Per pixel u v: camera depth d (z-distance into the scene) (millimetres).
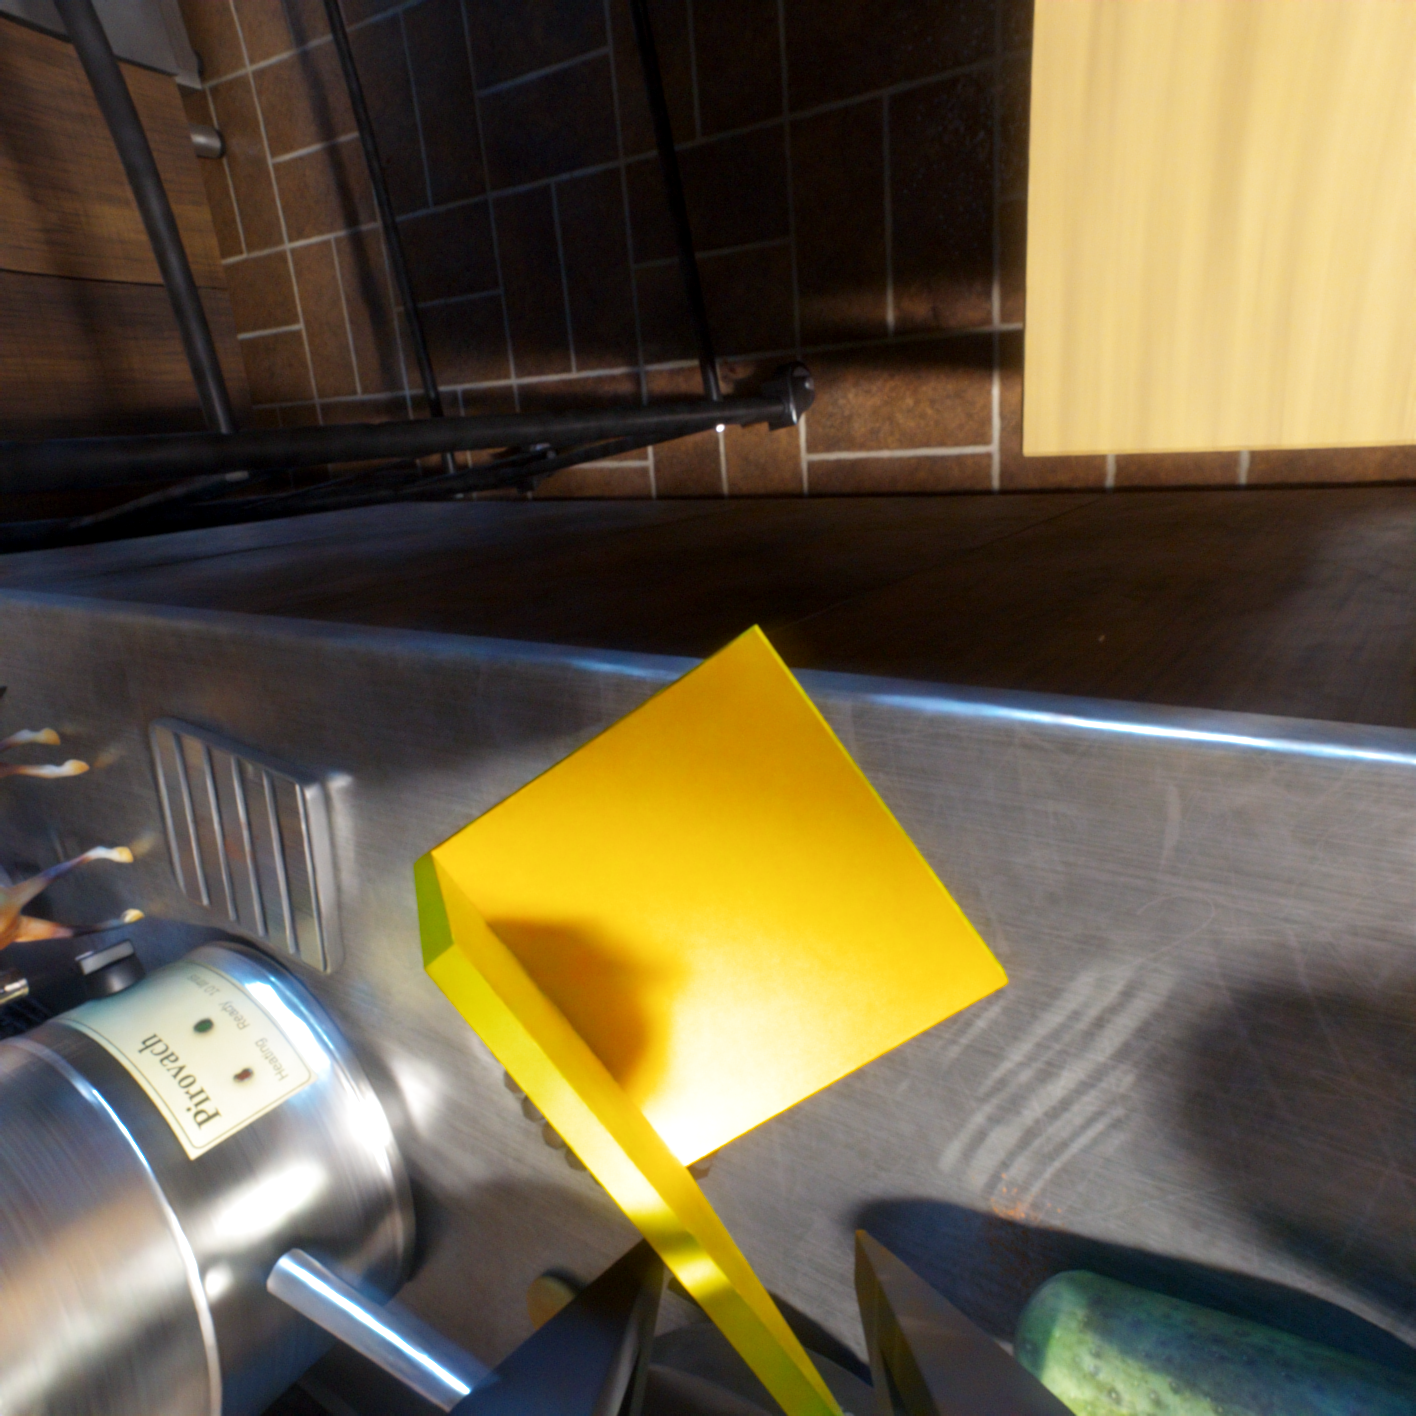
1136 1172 348
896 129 1191
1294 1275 327
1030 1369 338
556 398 1600
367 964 609
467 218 1606
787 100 1257
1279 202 288
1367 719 356
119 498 1732
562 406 1598
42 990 953
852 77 1204
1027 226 327
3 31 1597
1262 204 290
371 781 554
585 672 438
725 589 701
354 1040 643
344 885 600
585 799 232
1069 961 341
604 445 1387
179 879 699
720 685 222
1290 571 608
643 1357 166
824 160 1250
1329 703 375
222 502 1198
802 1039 243
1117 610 545
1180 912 315
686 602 666
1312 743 285
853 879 231
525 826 235
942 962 235
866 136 1213
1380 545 664
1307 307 291
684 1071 248
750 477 1432
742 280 1357
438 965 135
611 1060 248
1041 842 335
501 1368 141
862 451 1323
